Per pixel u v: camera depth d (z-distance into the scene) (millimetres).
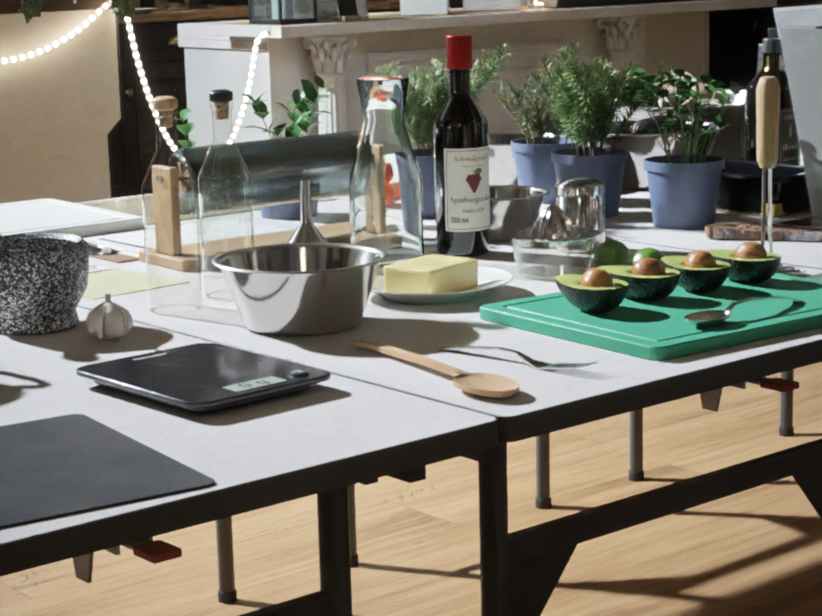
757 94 2294
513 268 2414
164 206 2480
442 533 3667
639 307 2062
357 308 2042
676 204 2687
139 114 7889
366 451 1559
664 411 4567
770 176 2328
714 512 3756
